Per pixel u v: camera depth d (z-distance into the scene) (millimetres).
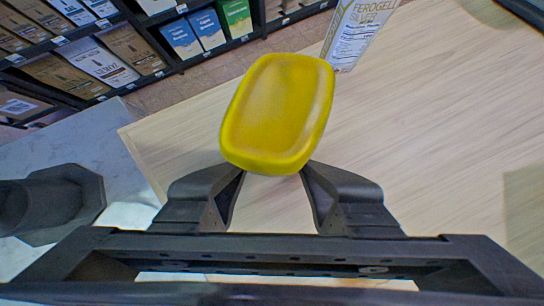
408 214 181
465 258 50
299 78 66
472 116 204
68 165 351
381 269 60
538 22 223
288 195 193
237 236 61
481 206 179
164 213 66
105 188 343
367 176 193
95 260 55
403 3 1451
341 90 223
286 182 196
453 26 239
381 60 231
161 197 200
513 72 216
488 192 182
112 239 58
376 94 219
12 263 316
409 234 176
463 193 183
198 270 70
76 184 338
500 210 177
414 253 52
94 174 343
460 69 221
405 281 166
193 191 72
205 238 58
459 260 51
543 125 197
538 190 180
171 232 60
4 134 1339
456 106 208
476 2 247
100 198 330
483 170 188
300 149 58
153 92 1362
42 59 953
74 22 842
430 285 62
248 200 194
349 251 53
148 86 1379
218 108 226
